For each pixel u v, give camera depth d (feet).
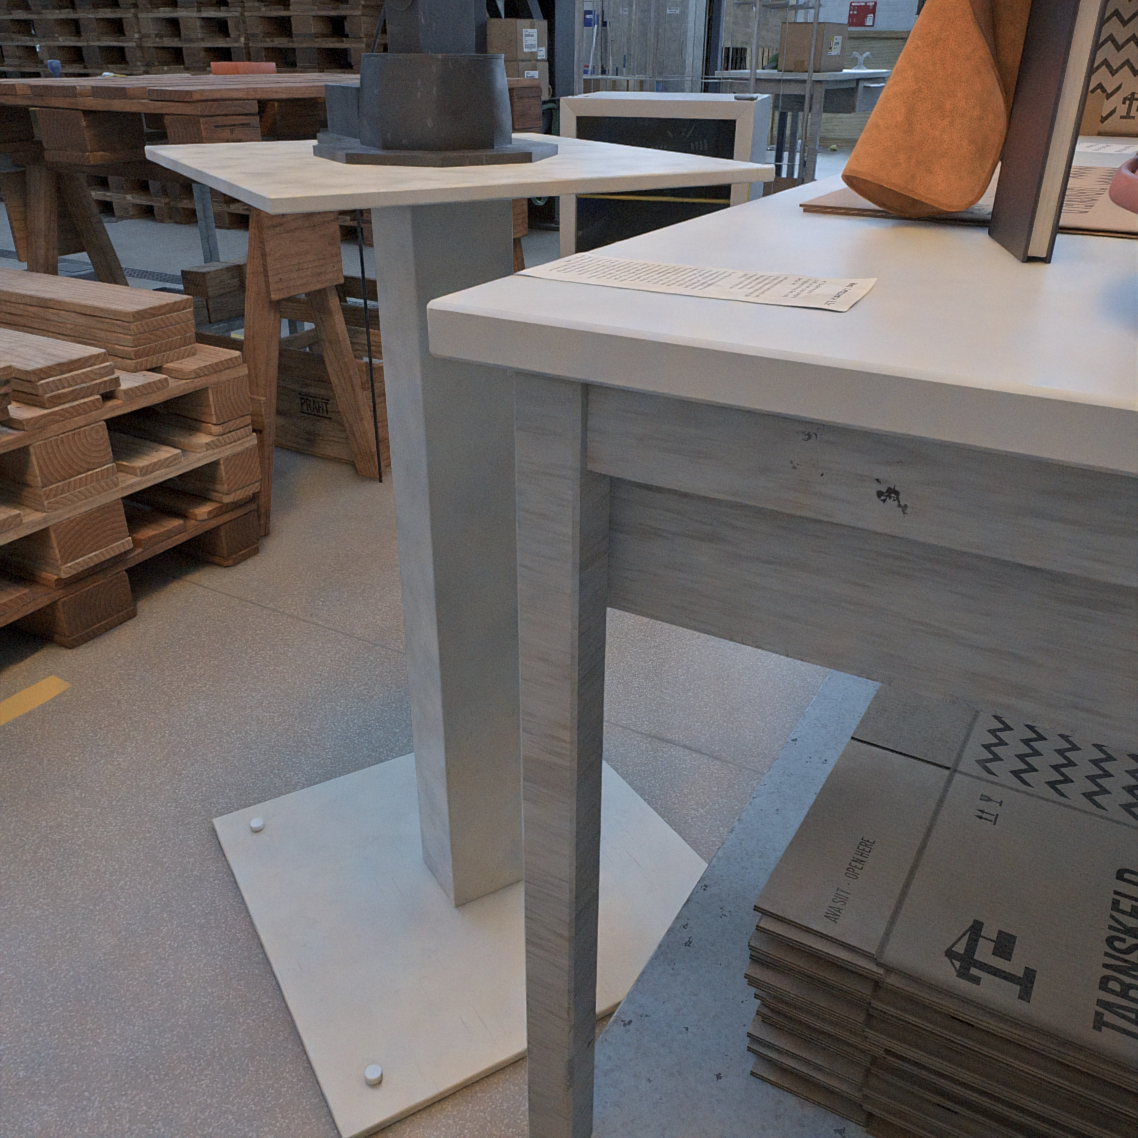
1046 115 1.844
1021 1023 2.354
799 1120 2.725
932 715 3.422
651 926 4.043
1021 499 1.397
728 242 2.119
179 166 2.851
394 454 3.473
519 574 1.866
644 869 4.324
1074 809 3.000
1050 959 2.504
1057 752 3.246
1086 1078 2.324
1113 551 1.364
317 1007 3.689
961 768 3.169
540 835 2.128
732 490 1.614
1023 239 1.928
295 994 3.739
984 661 1.654
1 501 5.686
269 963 3.905
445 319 1.598
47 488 5.498
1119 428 1.181
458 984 3.785
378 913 4.093
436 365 3.110
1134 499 1.326
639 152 3.154
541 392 1.681
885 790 3.072
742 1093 2.795
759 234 2.215
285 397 8.698
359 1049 3.536
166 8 18.323
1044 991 2.418
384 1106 3.346
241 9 17.579
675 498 1.822
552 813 2.082
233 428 6.538
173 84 6.648
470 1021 3.641
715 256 1.972
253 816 4.604
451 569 3.442
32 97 6.660
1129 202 1.422
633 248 2.046
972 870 2.775
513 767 3.969
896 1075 2.648
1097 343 1.398
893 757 3.216
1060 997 2.403
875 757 3.215
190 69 18.639
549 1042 2.411
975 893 2.699
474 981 3.798
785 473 1.557
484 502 3.402
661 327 1.461
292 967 3.849
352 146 2.924
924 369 1.277
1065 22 1.776
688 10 39.573
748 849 3.651
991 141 2.168
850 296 1.646
